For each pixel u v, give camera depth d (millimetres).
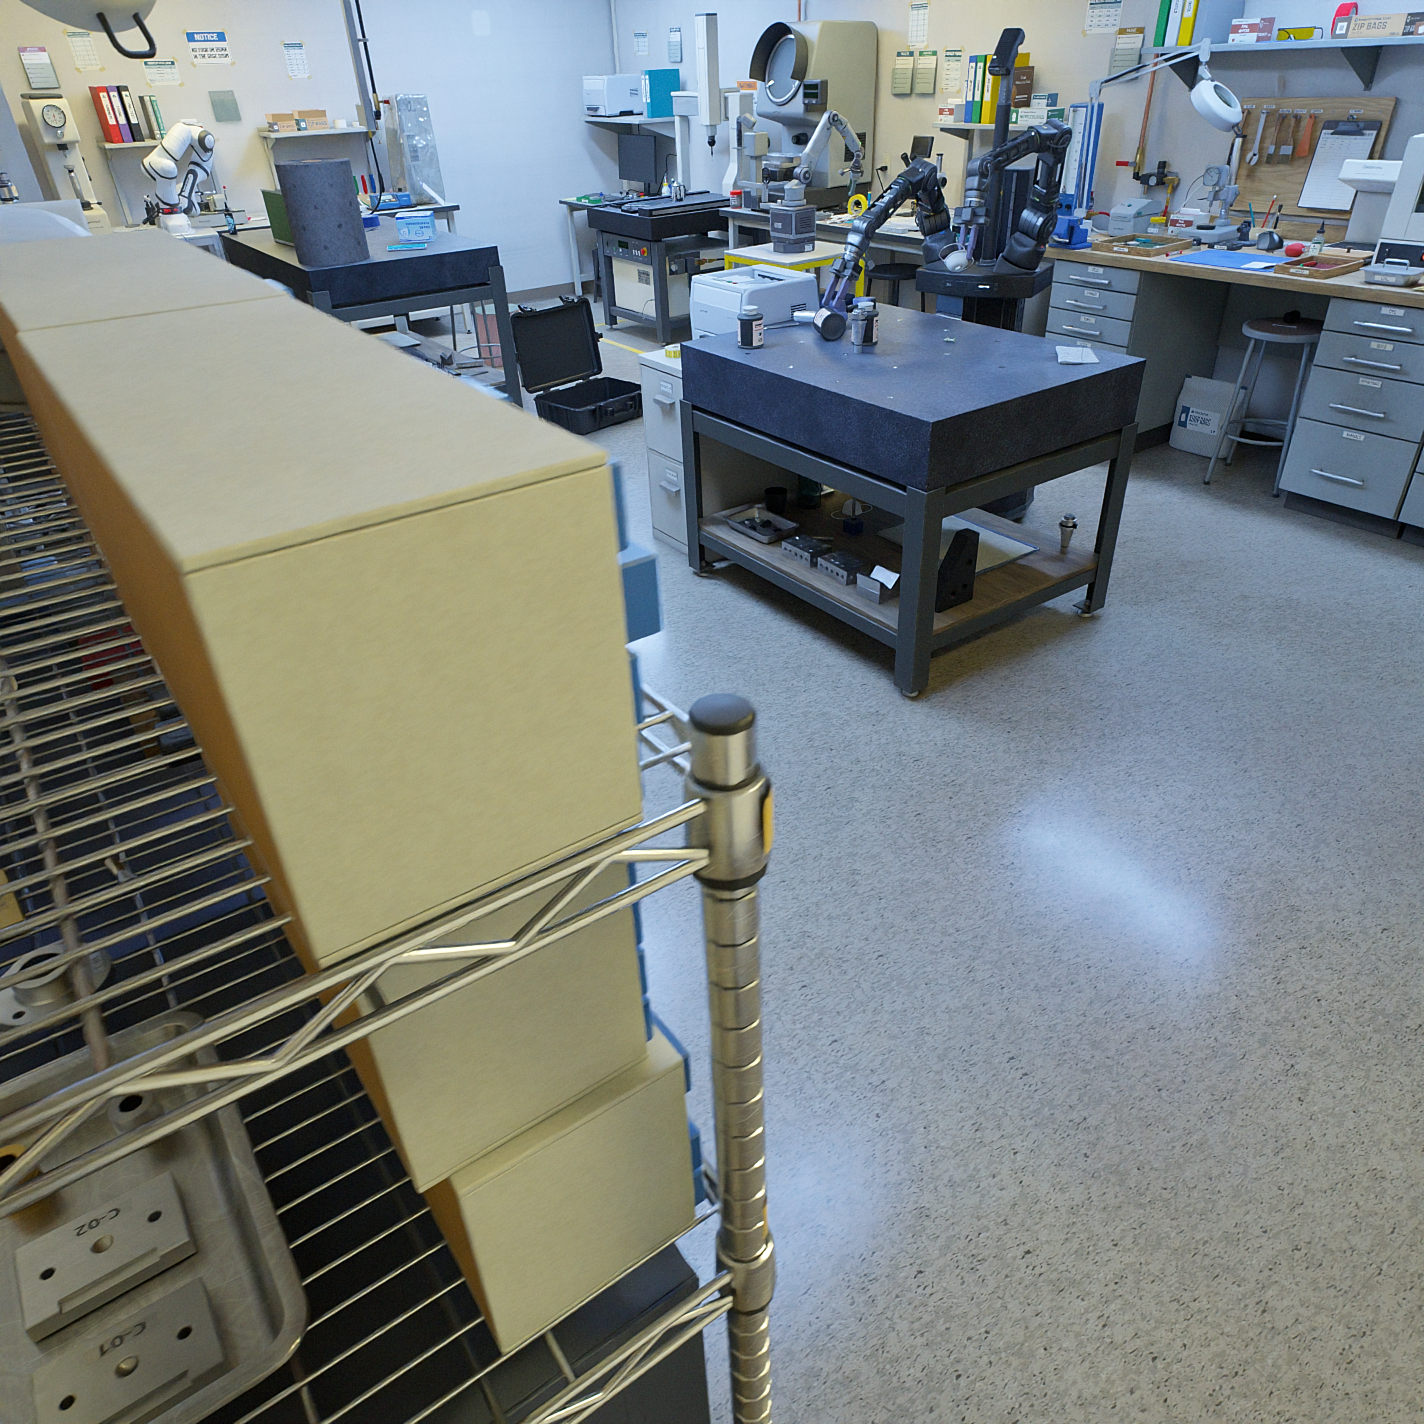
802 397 3175
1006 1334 1663
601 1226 519
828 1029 2181
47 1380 504
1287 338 4200
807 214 5451
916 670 3187
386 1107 432
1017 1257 1765
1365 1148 1914
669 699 3310
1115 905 2457
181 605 270
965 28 5604
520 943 354
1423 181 3782
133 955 762
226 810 386
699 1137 546
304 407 343
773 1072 2095
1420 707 3108
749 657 3517
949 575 3219
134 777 953
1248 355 4365
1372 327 3832
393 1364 573
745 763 380
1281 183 4565
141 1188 585
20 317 481
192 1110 306
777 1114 2013
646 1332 525
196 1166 611
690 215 6818
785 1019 2207
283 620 261
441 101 7640
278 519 260
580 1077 475
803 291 3838
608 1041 476
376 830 304
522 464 288
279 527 256
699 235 7677
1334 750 2943
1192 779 2855
